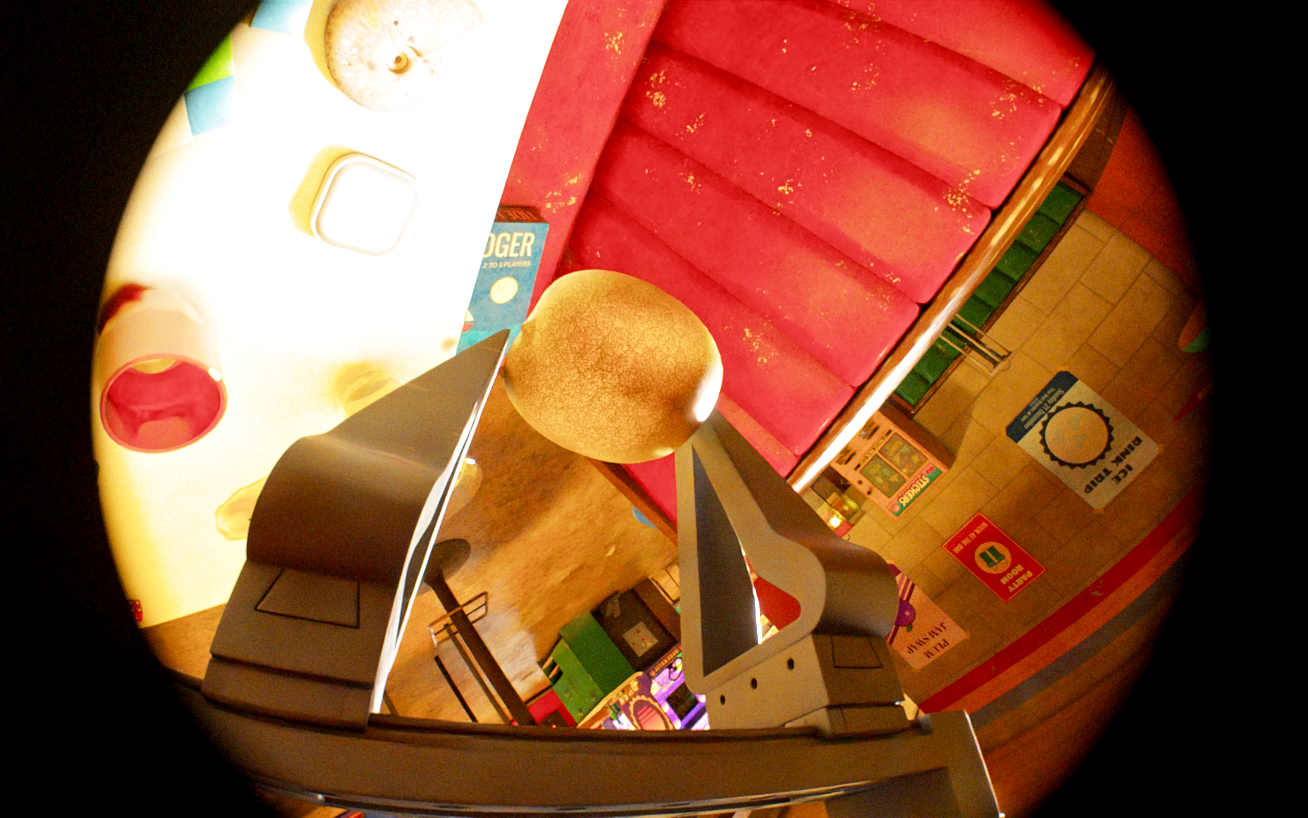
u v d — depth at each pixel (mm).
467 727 57
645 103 786
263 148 272
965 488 2470
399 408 83
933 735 81
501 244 745
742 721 93
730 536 127
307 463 58
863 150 597
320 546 56
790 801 82
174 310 291
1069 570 2188
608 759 58
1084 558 2139
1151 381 1874
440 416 86
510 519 2544
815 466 741
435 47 279
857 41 568
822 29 591
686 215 769
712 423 126
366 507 58
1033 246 1798
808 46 605
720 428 126
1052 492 2207
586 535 3534
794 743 73
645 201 817
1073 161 1502
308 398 417
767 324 727
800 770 67
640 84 784
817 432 698
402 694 3204
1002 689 2447
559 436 110
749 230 708
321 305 371
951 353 2060
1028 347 2194
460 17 278
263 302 336
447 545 2255
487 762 53
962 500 2487
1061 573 2214
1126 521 2002
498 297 813
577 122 756
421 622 2643
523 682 5598
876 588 88
